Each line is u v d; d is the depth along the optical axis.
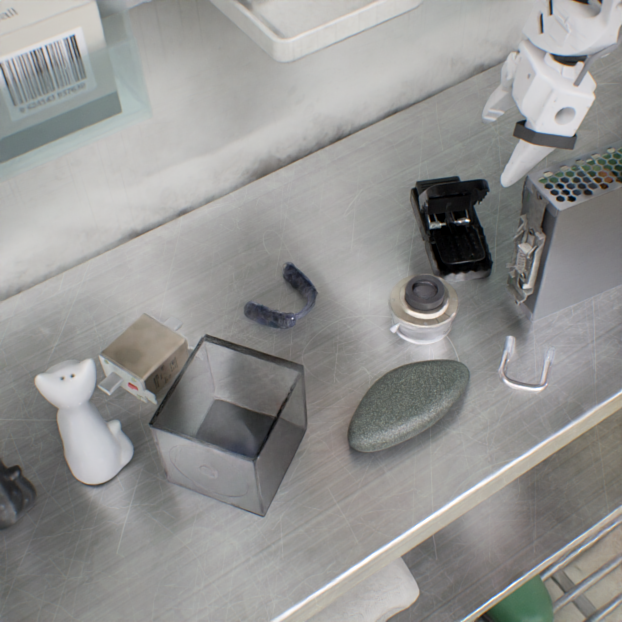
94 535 0.636
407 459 0.663
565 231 0.661
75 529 0.639
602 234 0.686
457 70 0.934
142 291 0.771
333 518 0.637
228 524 0.637
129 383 0.693
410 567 0.927
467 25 0.898
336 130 0.888
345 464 0.663
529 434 0.673
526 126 0.661
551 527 0.949
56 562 0.624
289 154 0.873
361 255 0.787
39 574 0.620
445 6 0.862
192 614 0.599
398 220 0.812
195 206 0.846
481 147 0.867
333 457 0.666
